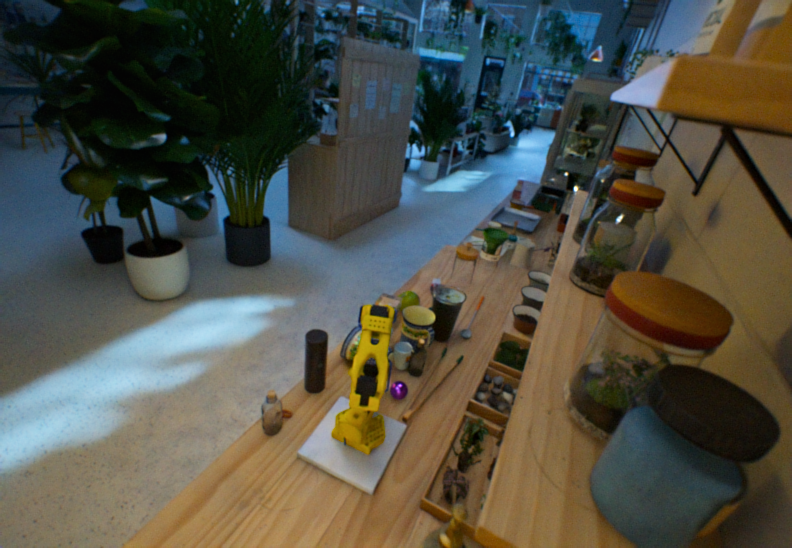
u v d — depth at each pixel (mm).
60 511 1406
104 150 1893
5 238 2986
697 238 608
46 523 1367
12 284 2508
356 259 3504
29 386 1851
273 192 4791
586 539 298
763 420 253
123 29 1768
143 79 1934
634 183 623
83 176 1950
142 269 2383
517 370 993
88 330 2237
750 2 438
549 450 366
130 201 2163
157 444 1684
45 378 1904
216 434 1766
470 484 728
